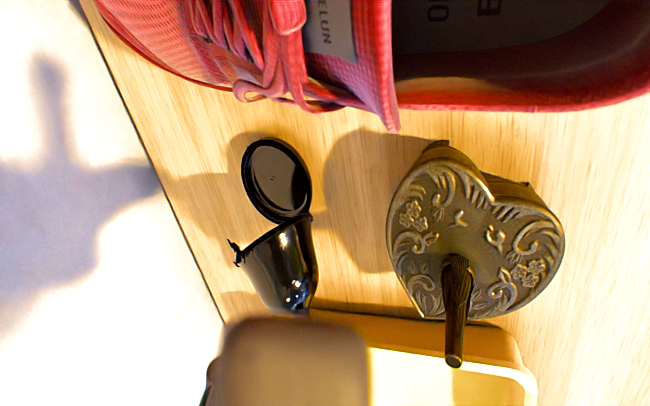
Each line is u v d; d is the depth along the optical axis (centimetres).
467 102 10.4
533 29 12.3
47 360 22.2
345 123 19.9
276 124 21.6
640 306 19.1
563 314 21.2
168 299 31.5
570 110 9.0
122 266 27.1
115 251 26.5
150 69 22.9
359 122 19.5
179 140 25.3
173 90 23.1
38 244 21.7
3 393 20.1
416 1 13.5
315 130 20.8
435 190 16.3
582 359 22.4
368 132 19.7
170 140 25.6
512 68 11.7
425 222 17.2
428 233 17.4
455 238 17.0
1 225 19.9
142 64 23.0
